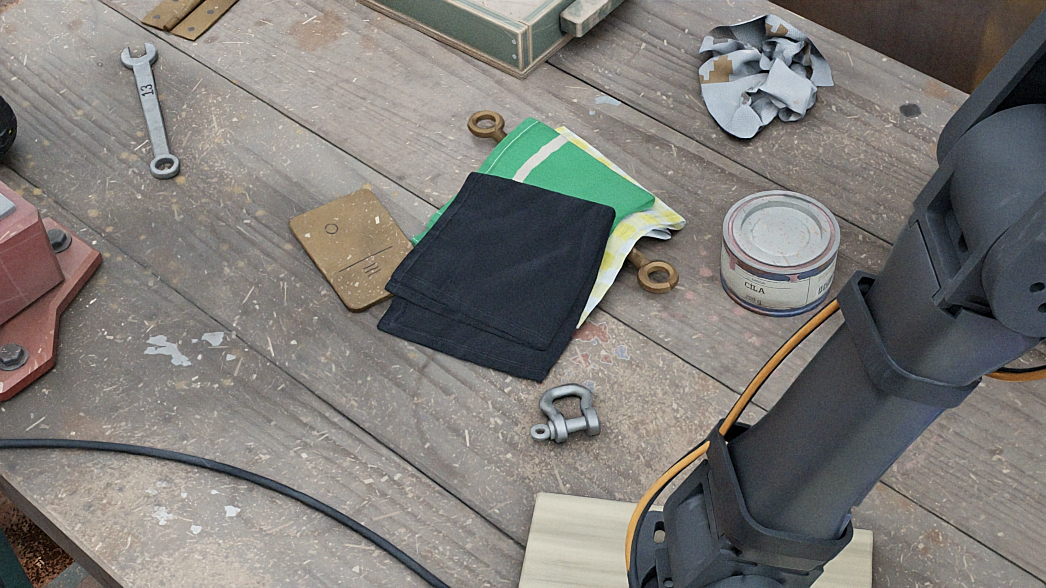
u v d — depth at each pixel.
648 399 1.001
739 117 1.173
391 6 1.280
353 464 0.973
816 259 1.021
